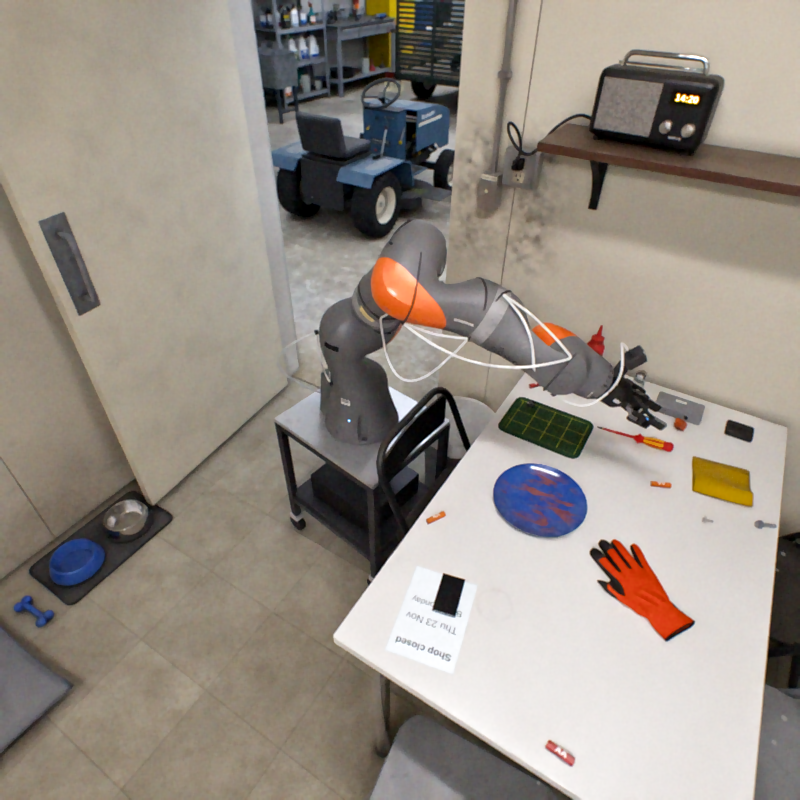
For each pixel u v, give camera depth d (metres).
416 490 2.007
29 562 2.020
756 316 1.468
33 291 1.702
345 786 1.496
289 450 1.874
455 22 6.490
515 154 1.530
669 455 1.476
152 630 1.827
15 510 1.906
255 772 1.518
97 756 1.543
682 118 1.188
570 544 1.251
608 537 1.268
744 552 1.241
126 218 1.705
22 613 1.867
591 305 1.703
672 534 1.276
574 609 1.129
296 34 7.668
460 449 1.950
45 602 1.899
